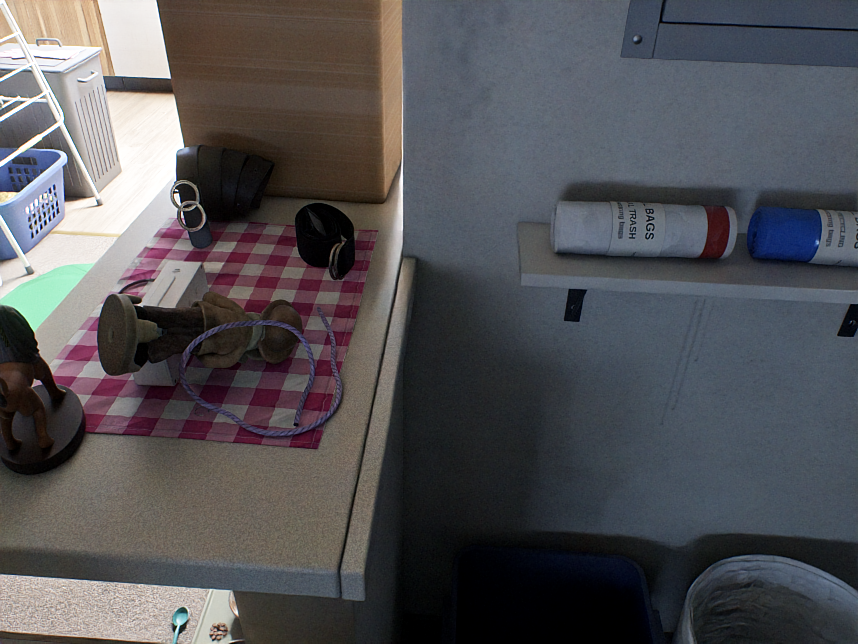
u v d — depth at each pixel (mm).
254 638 690
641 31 772
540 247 864
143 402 706
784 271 831
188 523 588
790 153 844
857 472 1139
